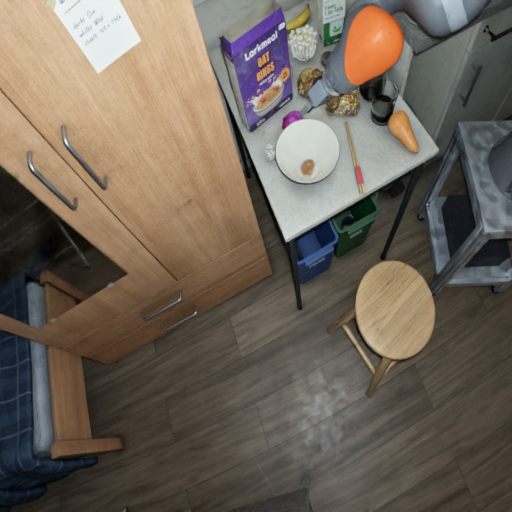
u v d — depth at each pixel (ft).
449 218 4.275
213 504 4.361
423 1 1.789
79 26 1.544
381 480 3.980
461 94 3.743
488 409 3.921
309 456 4.313
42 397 3.787
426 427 4.062
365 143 3.037
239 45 2.600
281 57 2.945
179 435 4.820
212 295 4.823
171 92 2.101
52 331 3.704
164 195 2.823
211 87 2.202
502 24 3.018
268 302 5.240
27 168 2.015
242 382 4.895
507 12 2.903
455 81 3.556
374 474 4.029
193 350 5.250
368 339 3.311
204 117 2.375
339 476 4.129
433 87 3.993
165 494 4.547
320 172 2.946
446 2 1.704
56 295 3.187
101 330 4.211
